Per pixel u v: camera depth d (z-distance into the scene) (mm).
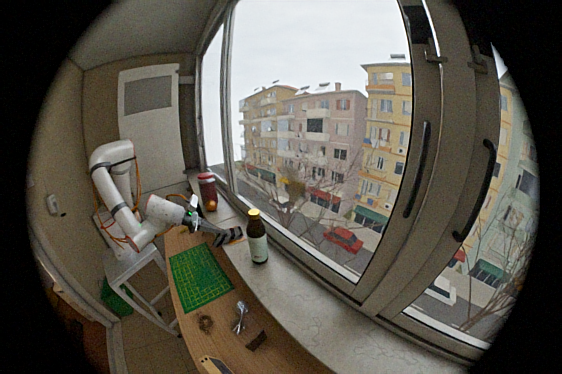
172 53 945
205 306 407
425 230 151
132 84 635
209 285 496
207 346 267
